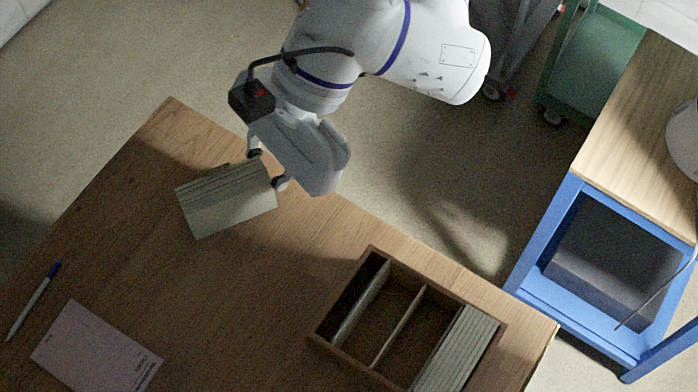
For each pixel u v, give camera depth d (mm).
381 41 755
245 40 2319
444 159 2102
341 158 829
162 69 2258
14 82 2238
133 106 2185
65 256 939
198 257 943
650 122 1267
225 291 920
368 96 2210
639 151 1235
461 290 926
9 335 873
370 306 908
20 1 2284
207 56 2285
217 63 2270
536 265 1778
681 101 1295
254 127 895
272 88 797
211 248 950
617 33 2198
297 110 863
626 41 2183
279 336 892
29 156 2092
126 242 952
